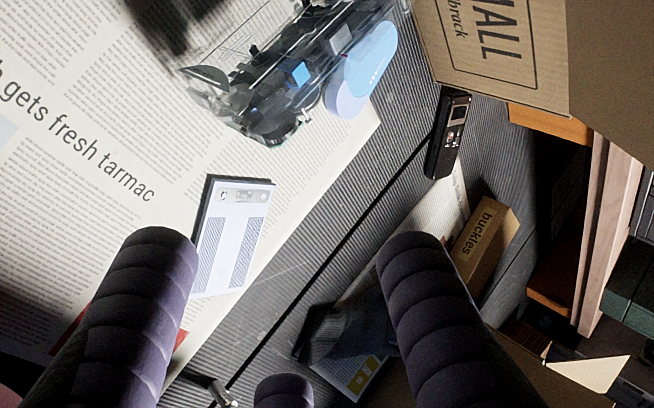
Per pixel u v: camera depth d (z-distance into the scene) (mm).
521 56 314
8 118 192
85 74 210
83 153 224
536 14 274
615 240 592
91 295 258
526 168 687
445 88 436
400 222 480
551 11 264
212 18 243
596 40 249
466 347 59
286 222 351
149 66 230
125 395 51
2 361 232
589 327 883
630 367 891
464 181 551
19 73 188
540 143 687
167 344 62
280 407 94
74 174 225
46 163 213
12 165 201
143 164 249
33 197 214
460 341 59
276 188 329
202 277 307
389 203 449
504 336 582
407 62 378
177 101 249
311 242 385
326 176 363
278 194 333
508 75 340
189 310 317
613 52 243
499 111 541
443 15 333
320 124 334
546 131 535
